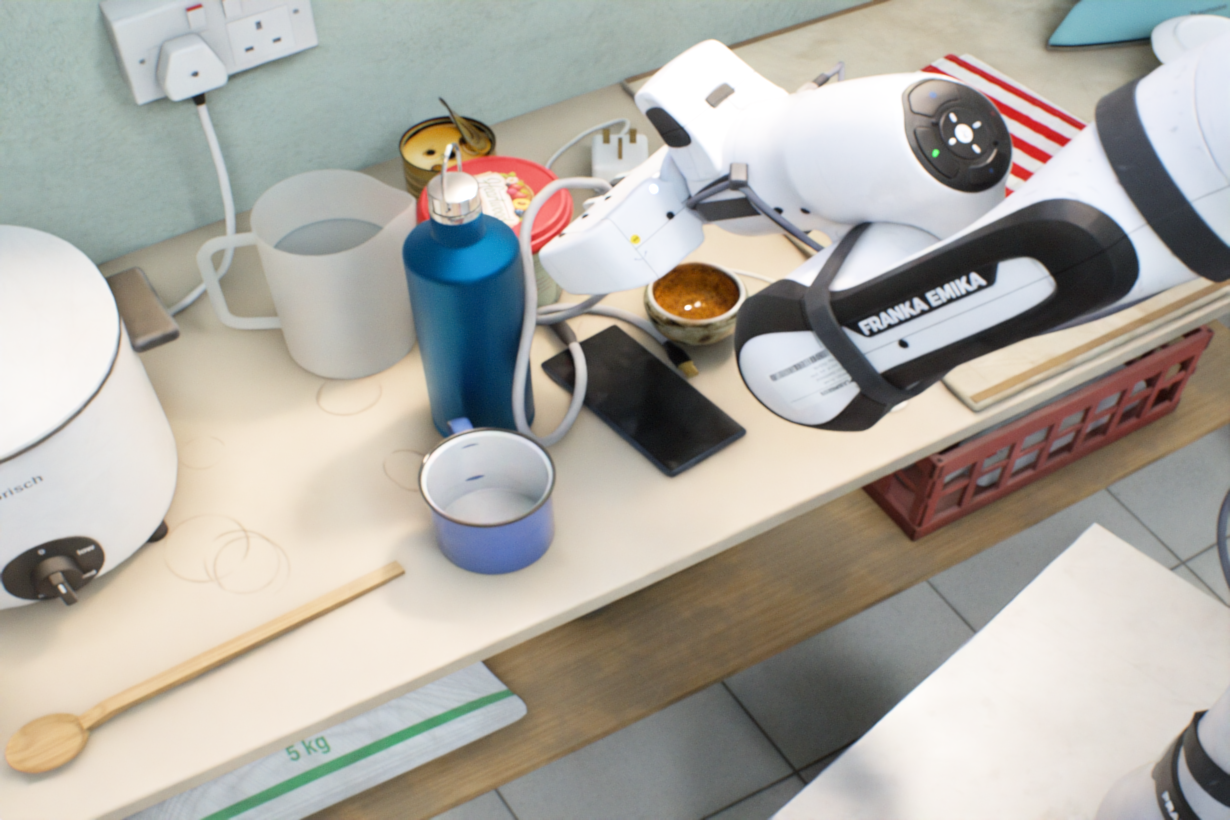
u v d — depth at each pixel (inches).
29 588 38.32
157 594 40.17
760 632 62.83
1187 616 44.40
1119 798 39.37
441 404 41.89
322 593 40.25
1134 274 24.79
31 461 34.78
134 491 38.85
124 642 39.17
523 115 53.19
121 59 41.55
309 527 41.65
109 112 44.09
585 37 52.06
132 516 39.25
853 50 55.07
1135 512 76.92
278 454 43.30
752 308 30.81
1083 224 24.51
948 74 54.05
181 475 42.80
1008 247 25.47
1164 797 35.57
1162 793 35.80
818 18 56.34
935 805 40.52
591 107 53.48
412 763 57.65
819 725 69.11
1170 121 23.58
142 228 48.50
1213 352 73.09
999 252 25.64
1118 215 24.44
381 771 57.38
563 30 51.25
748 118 32.69
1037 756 41.45
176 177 47.56
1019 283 25.82
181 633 39.38
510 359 40.24
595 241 34.64
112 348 36.11
